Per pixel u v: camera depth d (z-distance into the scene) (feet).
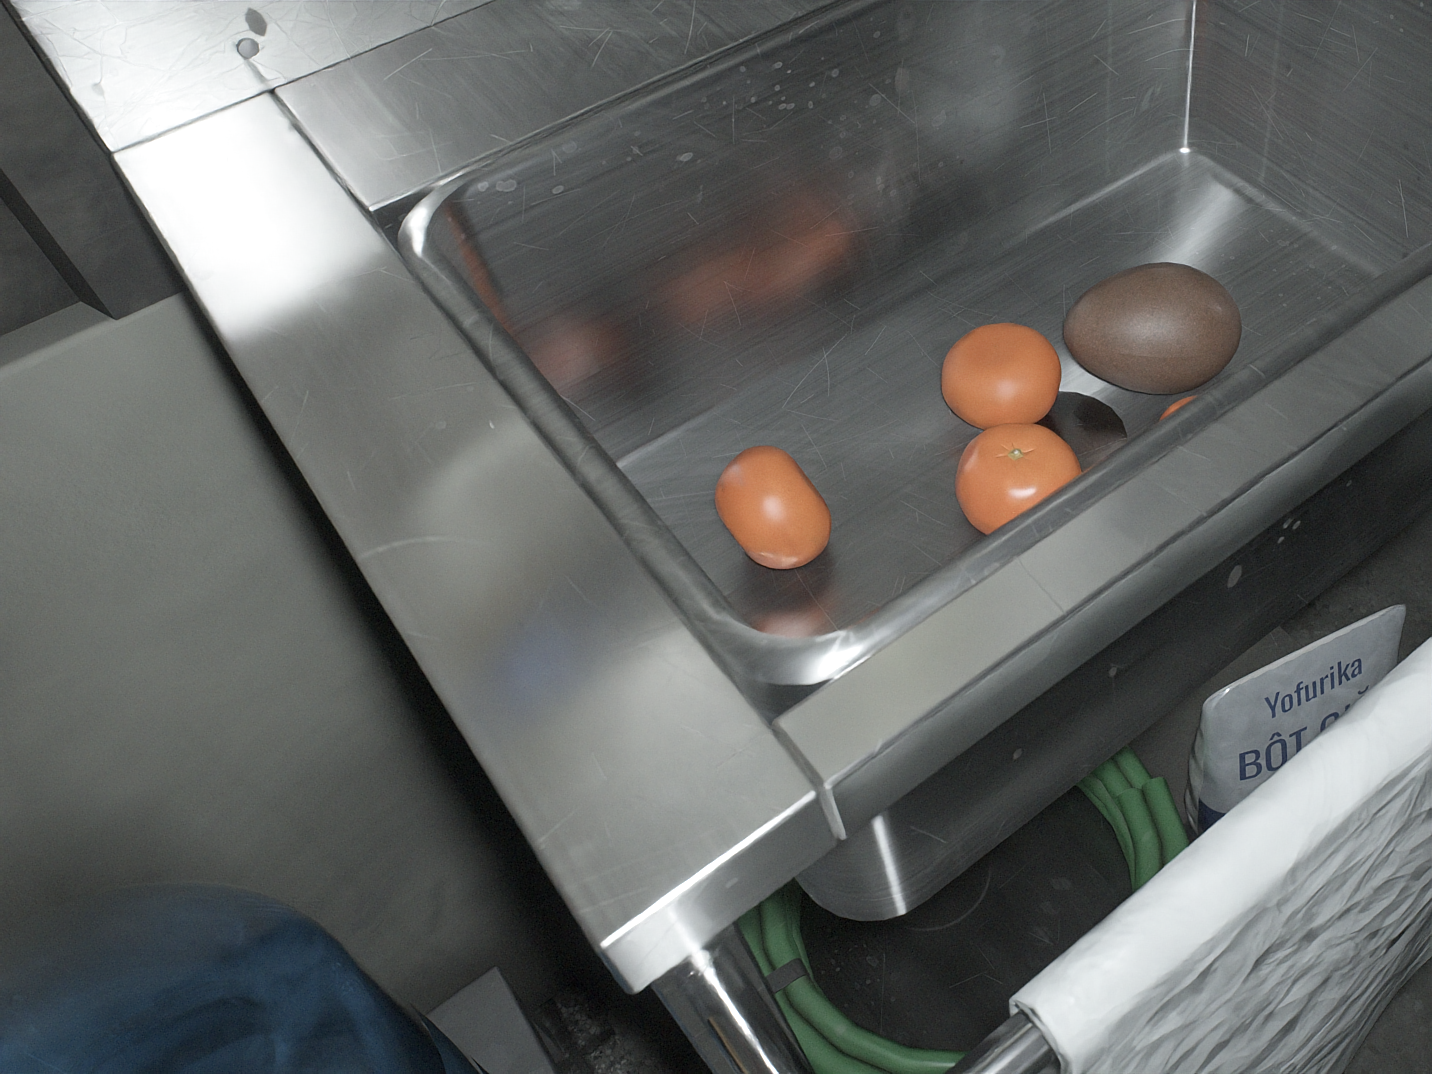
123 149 1.657
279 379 1.394
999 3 1.962
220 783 2.441
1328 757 1.329
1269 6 2.109
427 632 1.188
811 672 1.159
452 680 1.155
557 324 1.790
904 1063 2.652
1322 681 2.797
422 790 2.801
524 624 1.190
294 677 2.408
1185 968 1.248
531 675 1.156
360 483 1.300
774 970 2.803
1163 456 1.292
